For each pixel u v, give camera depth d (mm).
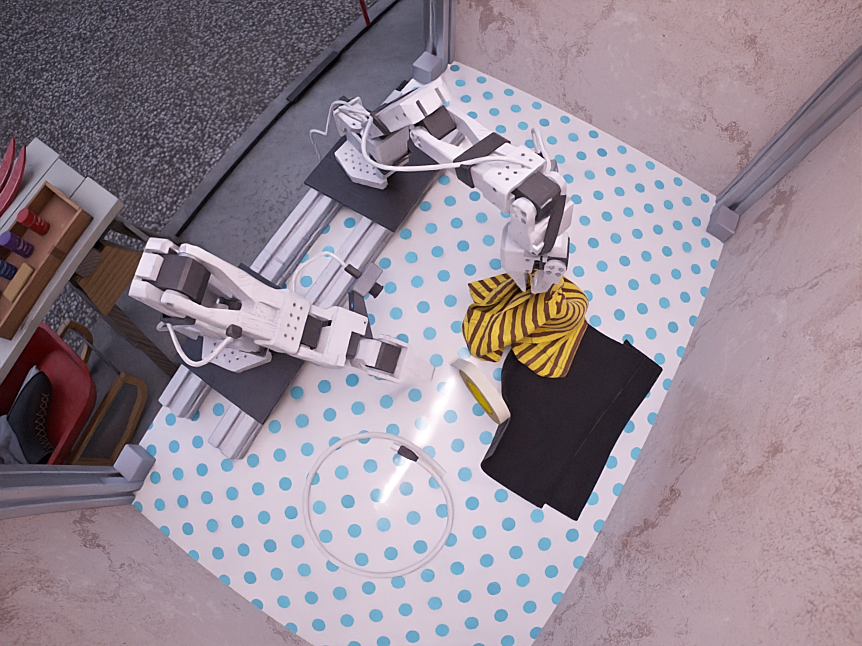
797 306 383
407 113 416
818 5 372
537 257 448
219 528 549
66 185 921
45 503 387
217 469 573
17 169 898
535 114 749
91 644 288
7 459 1101
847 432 242
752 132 562
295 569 538
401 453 577
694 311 649
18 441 1105
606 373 609
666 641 293
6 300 827
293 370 569
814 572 207
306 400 604
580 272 664
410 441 587
